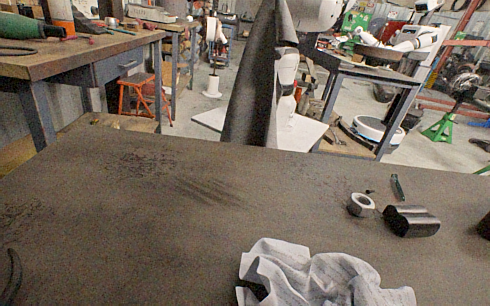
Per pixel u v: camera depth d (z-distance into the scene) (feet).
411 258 0.892
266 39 1.376
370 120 8.685
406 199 1.223
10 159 2.990
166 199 0.958
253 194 1.070
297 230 0.924
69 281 0.639
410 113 10.195
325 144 6.438
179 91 8.601
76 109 5.742
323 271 0.708
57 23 2.773
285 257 0.763
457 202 1.275
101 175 1.020
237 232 0.871
